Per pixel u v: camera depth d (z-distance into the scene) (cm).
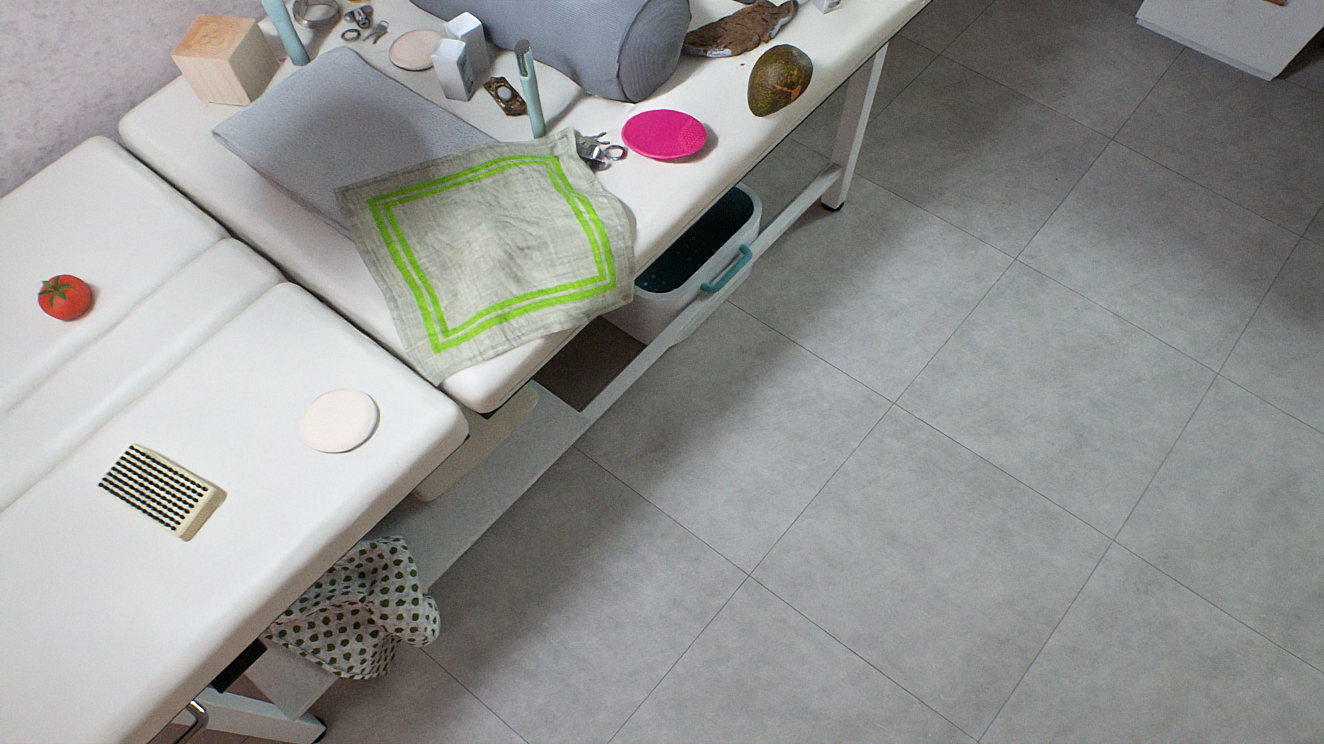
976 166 195.9
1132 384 169.2
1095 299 178.5
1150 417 165.8
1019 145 198.5
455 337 100.0
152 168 120.9
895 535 156.7
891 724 141.8
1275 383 168.2
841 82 125.7
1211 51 209.7
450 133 112.1
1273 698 141.0
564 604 152.8
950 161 196.8
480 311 99.4
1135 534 155.1
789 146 200.4
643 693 145.4
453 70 112.3
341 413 94.3
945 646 147.3
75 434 96.5
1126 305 177.6
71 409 97.5
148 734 85.4
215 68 112.4
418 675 147.9
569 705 144.9
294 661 133.5
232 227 113.0
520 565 156.3
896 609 150.5
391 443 94.2
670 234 110.7
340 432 93.3
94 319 103.5
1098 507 157.8
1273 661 143.7
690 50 119.1
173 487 89.7
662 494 161.7
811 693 144.5
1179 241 184.8
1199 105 203.2
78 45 112.3
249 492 92.1
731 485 162.1
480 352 98.7
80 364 100.2
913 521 157.8
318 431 93.5
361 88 116.6
